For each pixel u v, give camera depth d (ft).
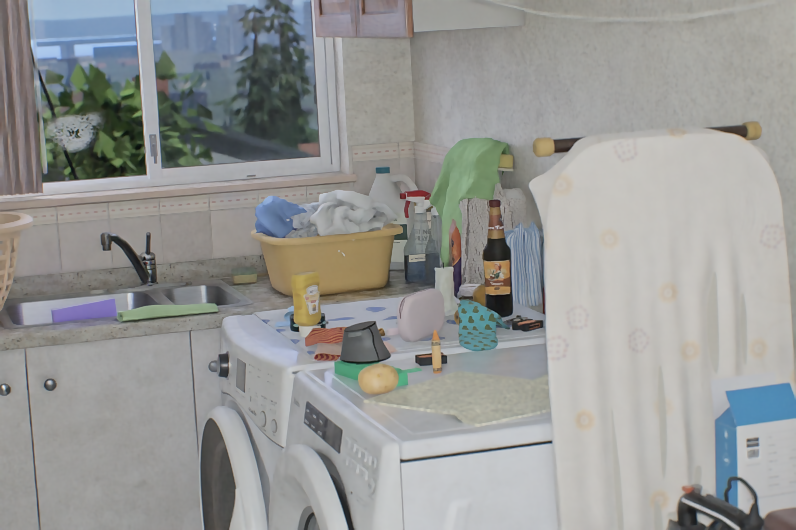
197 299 16.848
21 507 15.024
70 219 16.784
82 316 15.291
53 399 14.989
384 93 17.594
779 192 10.166
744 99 11.020
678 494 10.066
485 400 10.445
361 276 15.975
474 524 10.011
